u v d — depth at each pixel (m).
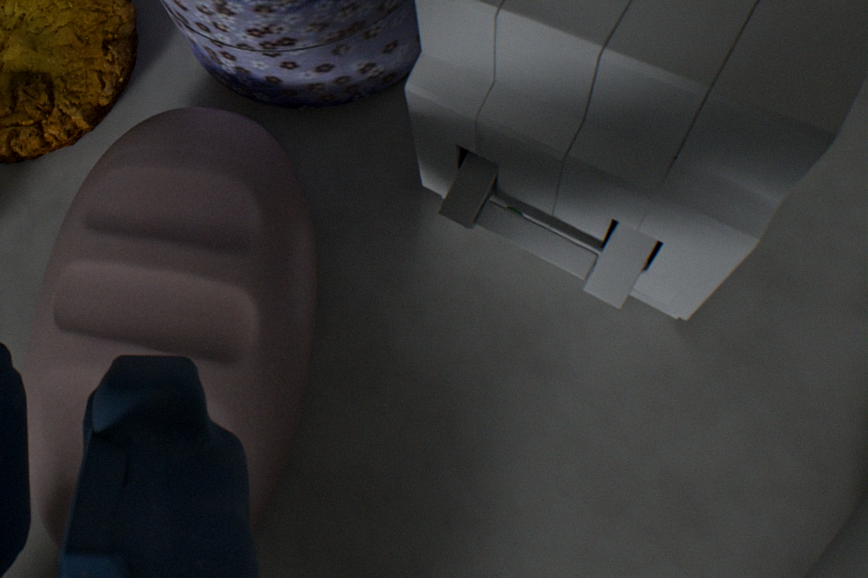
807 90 0.097
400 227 0.201
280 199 0.189
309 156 0.217
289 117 0.224
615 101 0.115
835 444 0.156
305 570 0.177
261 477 0.168
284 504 0.184
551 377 0.177
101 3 0.250
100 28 0.246
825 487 0.154
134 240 0.188
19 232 0.239
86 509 0.101
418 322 0.191
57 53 0.251
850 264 0.167
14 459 0.131
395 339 0.191
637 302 0.177
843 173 0.174
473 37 0.124
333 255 0.204
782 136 0.099
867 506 0.131
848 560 0.126
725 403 0.164
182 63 0.244
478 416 0.178
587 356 0.176
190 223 0.187
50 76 0.250
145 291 0.183
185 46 0.246
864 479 0.152
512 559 0.166
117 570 0.092
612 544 0.161
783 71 0.099
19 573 0.198
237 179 0.191
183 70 0.243
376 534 0.176
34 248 0.235
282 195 0.190
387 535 0.175
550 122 0.127
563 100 0.124
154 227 0.189
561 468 0.169
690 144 0.113
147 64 0.248
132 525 0.097
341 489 0.182
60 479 0.176
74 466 0.175
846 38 0.098
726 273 0.125
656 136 0.117
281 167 0.195
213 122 0.204
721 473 0.160
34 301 0.227
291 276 0.181
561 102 0.125
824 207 0.173
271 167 0.194
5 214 0.243
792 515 0.154
